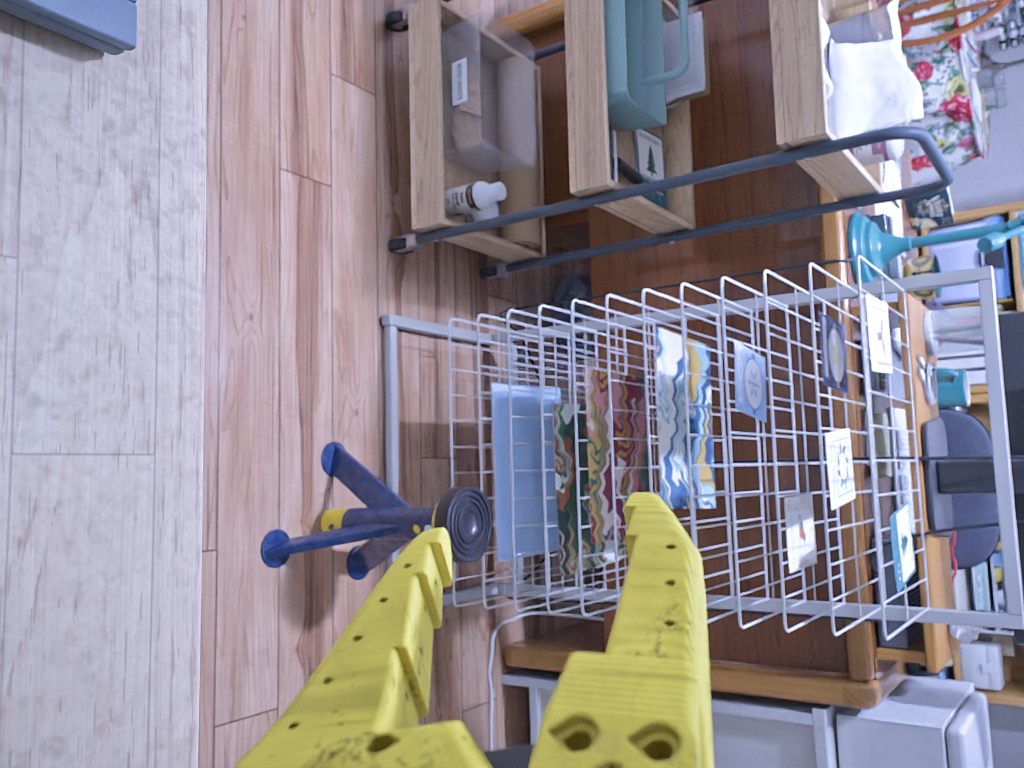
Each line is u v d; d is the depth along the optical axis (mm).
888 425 1711
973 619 1338
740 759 1574
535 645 1860
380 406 1617
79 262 256
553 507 1661
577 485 1378
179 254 283
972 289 3782
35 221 246
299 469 1445
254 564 1356
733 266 1692
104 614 253
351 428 1551
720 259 1707
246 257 1391
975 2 3573
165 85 285
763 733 1555
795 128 1215
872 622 1486
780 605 1498
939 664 1438
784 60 1231
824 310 1487
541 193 1853
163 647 268
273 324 1425
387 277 1663
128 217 270
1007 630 3761
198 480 282
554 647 1819
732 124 1715
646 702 112
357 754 113
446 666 1712
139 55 278
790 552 1224
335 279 1549
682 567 154
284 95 1487
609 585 1787
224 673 1296
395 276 1682
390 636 152
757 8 1705
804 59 1215
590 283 2116
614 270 1835
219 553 1305
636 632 141
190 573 277
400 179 1718
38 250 246
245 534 1346
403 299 1696
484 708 1800
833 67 1359
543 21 1934
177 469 276
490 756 118
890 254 1577
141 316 270
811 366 1595
